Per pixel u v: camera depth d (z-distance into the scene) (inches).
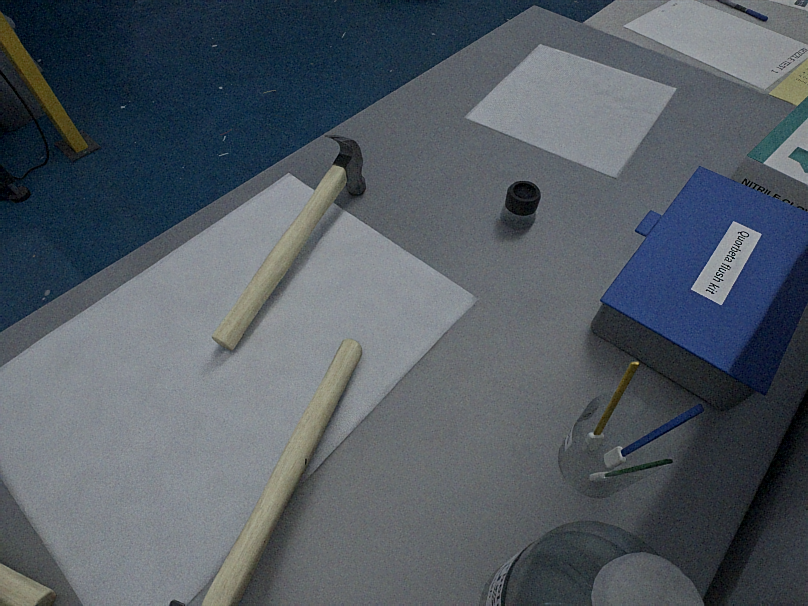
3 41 61.41
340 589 15.15
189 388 18.99
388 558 15.63
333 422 18.17
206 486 16.89
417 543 15.87
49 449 17.67
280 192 25.28
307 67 89.57
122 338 20.31
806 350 19.88
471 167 26.36
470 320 20.77
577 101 29.73
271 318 20.81
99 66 90.06
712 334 17.64
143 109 82.39
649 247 20.01
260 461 17.38
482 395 18.81
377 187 25.49
